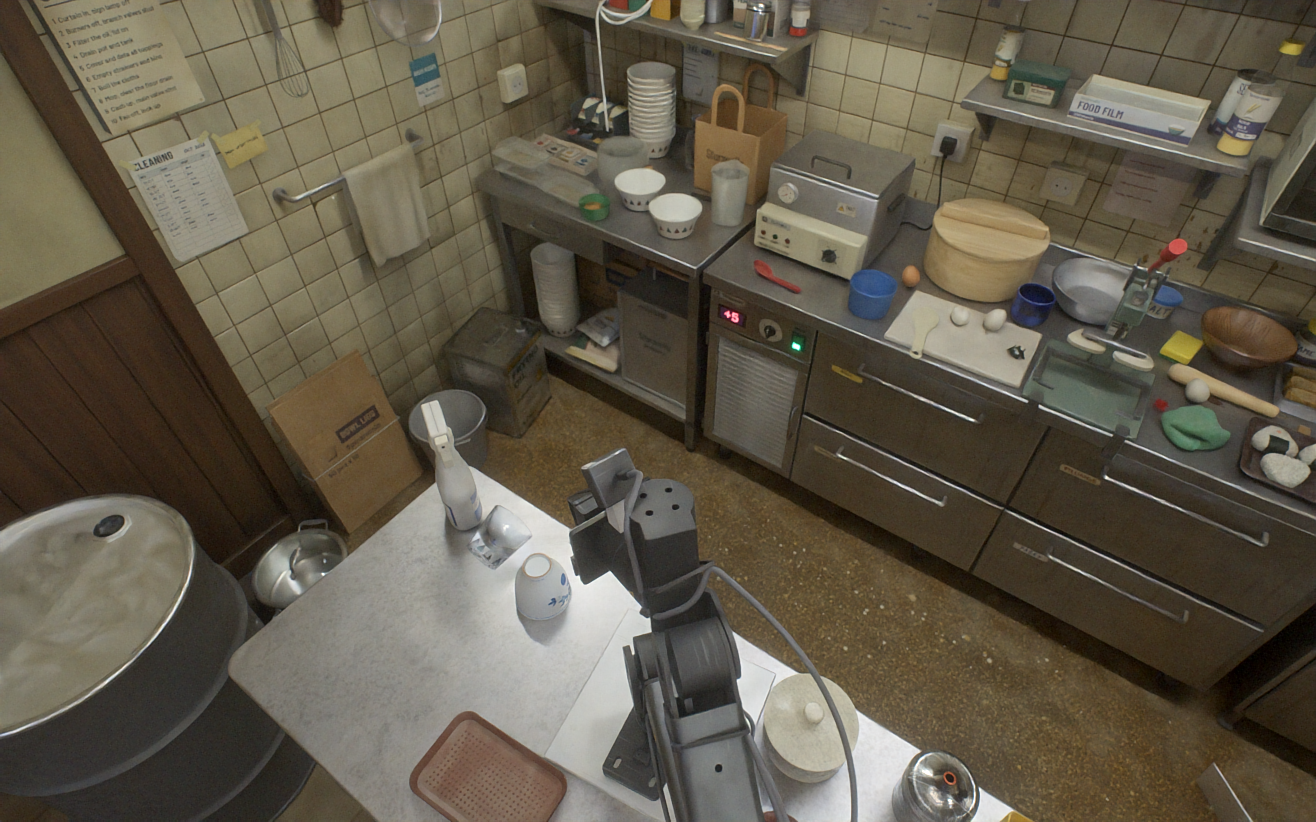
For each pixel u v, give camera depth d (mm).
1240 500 1394
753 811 569
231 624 1425
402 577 1042
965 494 1839
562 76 2377
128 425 1668
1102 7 1546
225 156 1600
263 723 1533
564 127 2486
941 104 1855
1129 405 1519
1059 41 1626
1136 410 1492
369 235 1914
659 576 598
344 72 1754
